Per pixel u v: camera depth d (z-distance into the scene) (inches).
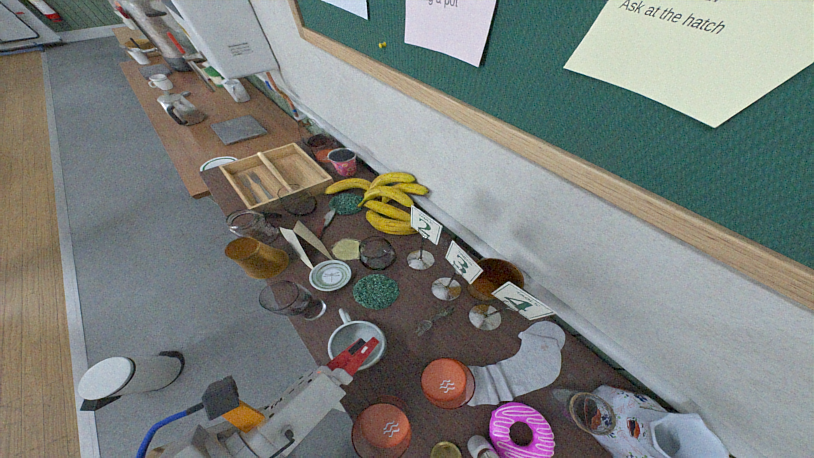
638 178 10.76
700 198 9.60
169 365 46.77
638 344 17.92
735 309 11.65
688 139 8.81
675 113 8.65
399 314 23.10
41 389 47.00
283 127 49.21
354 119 30.30
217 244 66.21
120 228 69.40
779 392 12.53
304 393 12.54
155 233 68.37
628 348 19.00
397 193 27.35
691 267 11.94
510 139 13.98
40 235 68.02
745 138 7.82
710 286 11.84
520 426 18.27
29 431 43.35
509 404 18.25
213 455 10.31
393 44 16.71
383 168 31.90
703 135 8.47
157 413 44.82
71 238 67.42
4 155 88.64
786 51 6.35
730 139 8.07
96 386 38.52
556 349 20.96
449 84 15.28
